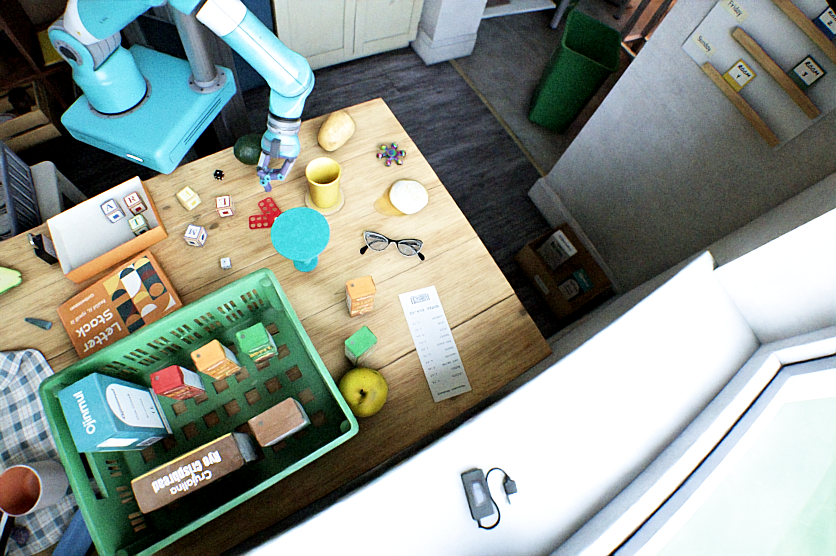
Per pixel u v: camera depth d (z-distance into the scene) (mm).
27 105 1370
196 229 771
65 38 600
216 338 724
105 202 770
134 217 751
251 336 623
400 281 844
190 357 703
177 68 846
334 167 815
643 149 1284
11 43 1163
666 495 484
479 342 825
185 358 700
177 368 584
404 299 830
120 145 763
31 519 560
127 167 1615
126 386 567
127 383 576
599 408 566
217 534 615
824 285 532
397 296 831
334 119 884
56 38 601
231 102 1044
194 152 1260
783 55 795
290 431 578
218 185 852
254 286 647
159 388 567
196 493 632
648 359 610
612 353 602
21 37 1112
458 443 515
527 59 2334
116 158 1621
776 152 915
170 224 799
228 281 779
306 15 1628
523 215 1875
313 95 1929
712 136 1053
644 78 1157
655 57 1091
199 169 858
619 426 561
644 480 511
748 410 548
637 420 569
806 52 751
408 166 955
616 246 1591
